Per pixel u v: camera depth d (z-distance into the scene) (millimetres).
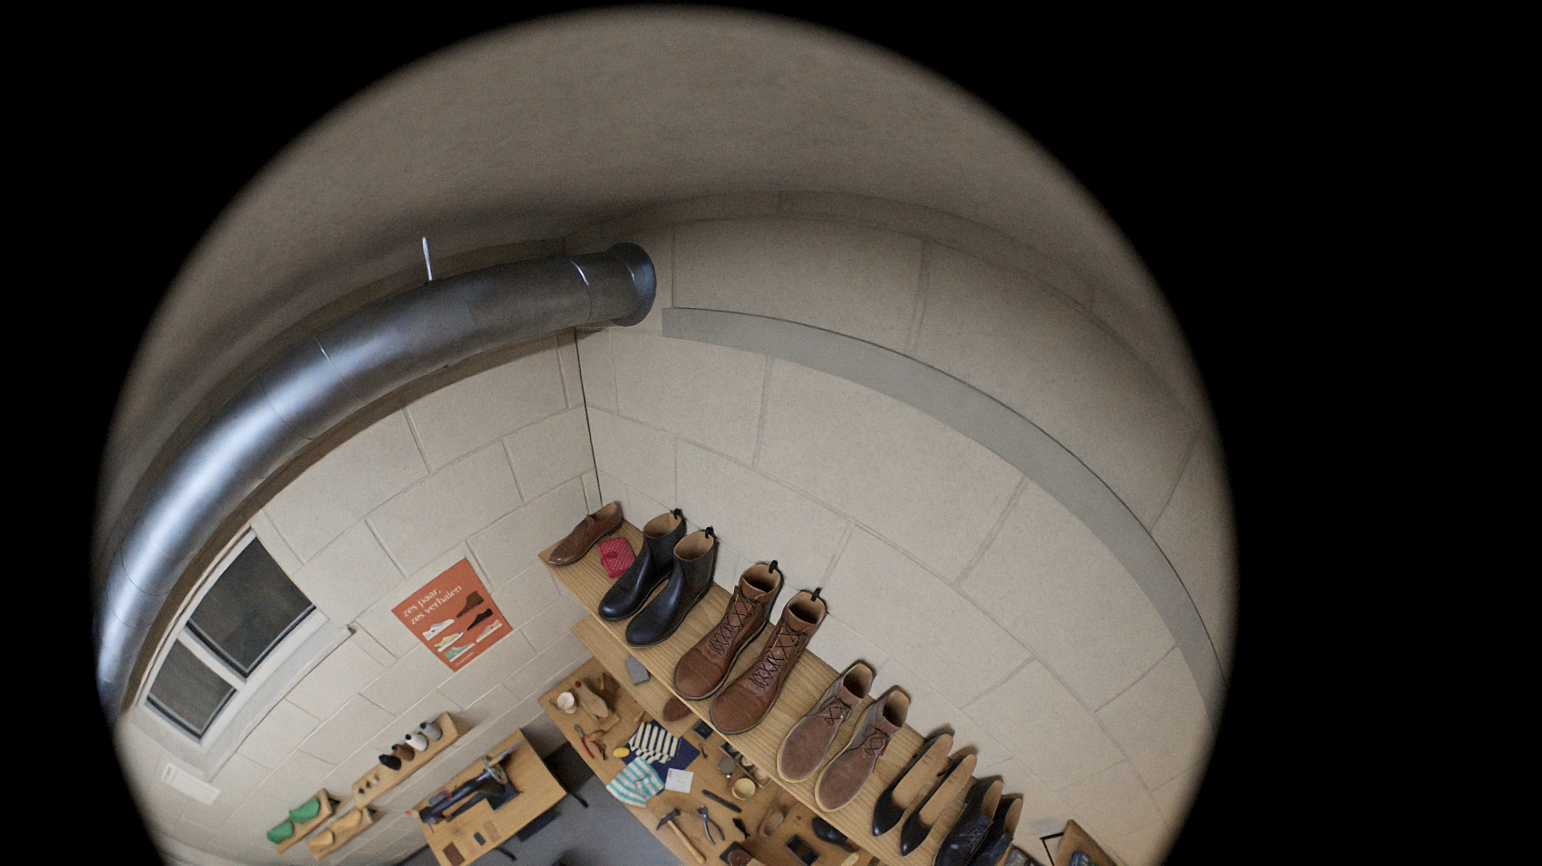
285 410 200
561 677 1668
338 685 698
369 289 310
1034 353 148
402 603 797
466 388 637
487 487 844
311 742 639
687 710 1125
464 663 1108
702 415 635
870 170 100
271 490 359
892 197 138
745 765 1332
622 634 849
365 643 741
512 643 1262
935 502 378
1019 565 297
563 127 77
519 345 665
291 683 526
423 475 679
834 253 259
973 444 287
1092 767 182
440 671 1036
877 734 537
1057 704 275
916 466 375
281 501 392
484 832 1197
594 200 287
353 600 661
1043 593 272
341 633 643
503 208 235
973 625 404
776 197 237
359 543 617
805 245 276
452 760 1326
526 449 869
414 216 147
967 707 470
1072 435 155
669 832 1157
